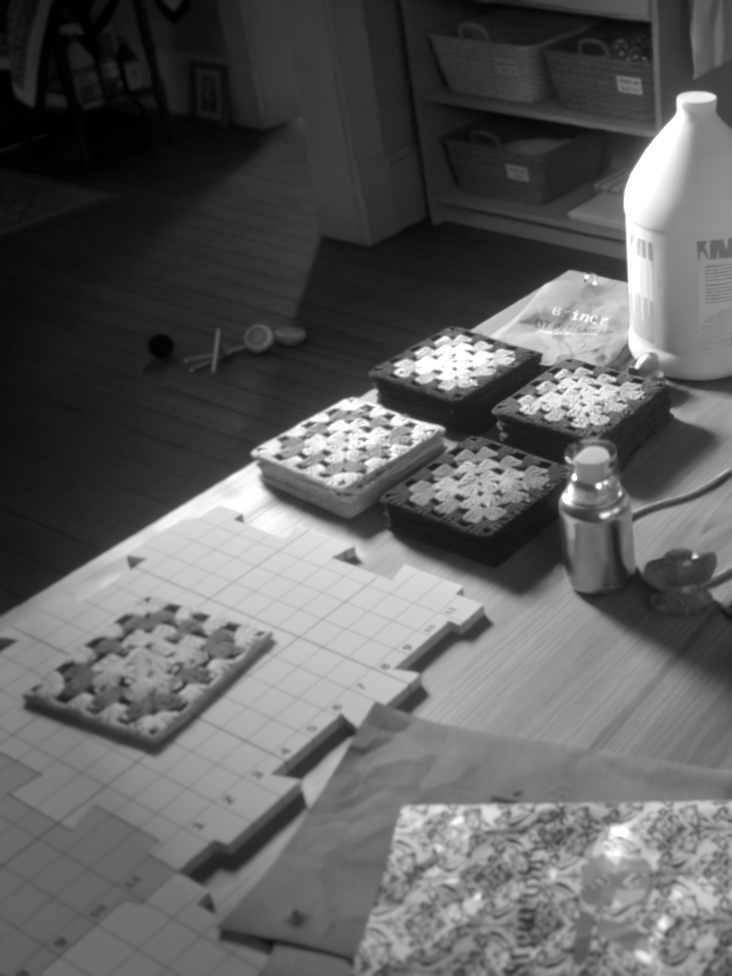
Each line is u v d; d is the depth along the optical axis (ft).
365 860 2.661
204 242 12.263
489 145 12.837
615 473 3.947
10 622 3.367
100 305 11.028
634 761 2.896
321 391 9.630
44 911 2.525
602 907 2.549
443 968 2.416
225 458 8.802
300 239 12.300
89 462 8.775
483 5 12.413
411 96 12.251
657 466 4.010
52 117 15.963
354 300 11.057
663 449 4.099
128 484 8.526
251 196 13.366
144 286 11.370
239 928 2.474
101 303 11.064
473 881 2.607
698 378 4.457
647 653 3.236
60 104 14.031
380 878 2.619
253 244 12.204
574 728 3.005
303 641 3.239
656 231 4.216
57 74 16.168
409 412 4.267
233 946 2.452
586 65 10.982
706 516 3.766
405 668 3.190
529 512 3.627
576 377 4.228
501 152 11.856
